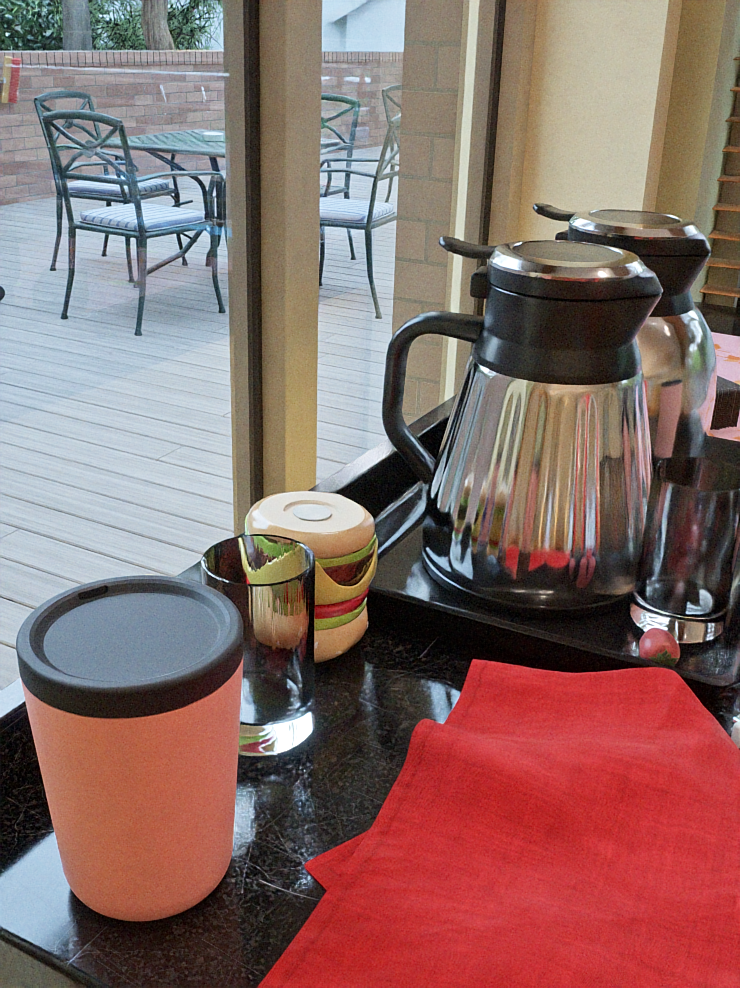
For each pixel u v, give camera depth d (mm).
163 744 397
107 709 384
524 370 638
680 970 421
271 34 959
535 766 508
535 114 1524
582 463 644
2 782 511
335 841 497
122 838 415
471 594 684
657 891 462
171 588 455
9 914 448
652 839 489
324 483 775
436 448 915
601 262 624
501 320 647
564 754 523
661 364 766
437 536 701
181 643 418
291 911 456
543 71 1497
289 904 459
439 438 916
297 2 956
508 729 576
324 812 515
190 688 393
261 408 1113
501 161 1522
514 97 1480
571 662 623
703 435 813
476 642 652
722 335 1383
